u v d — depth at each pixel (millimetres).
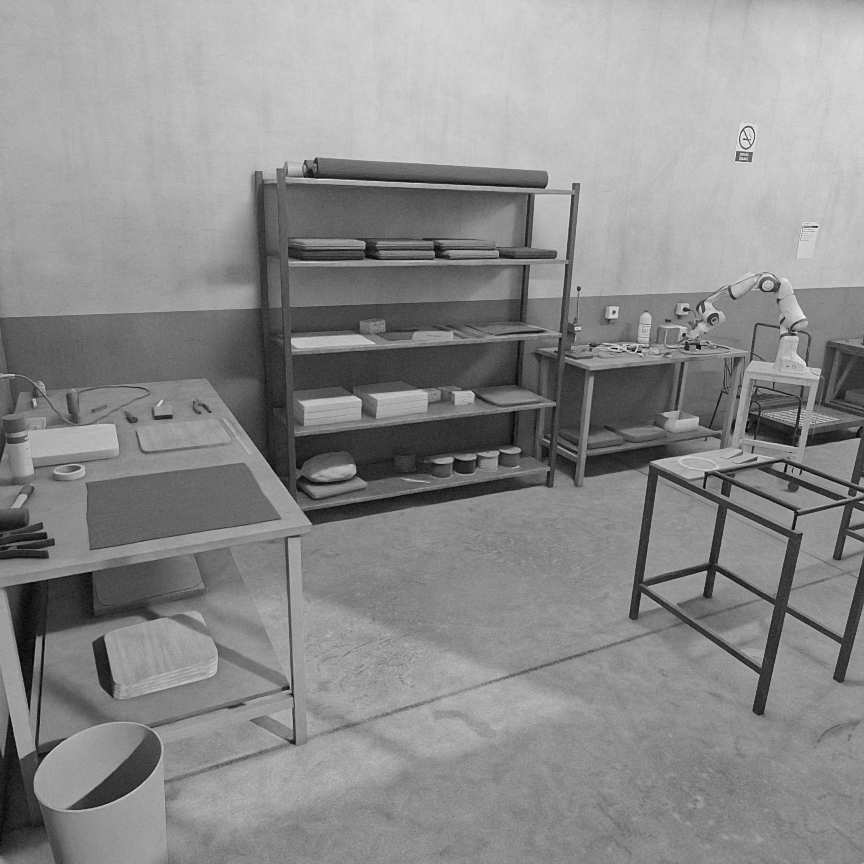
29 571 1821
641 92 4692
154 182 3575
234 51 3558
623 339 5265
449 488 4631
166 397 3439
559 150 4549
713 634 2782
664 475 2912
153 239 3651
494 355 4798
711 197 5231
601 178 4754
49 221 3424
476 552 3785
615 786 2275
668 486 4775
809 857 2043
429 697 2660
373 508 4293
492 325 4559
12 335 3499
